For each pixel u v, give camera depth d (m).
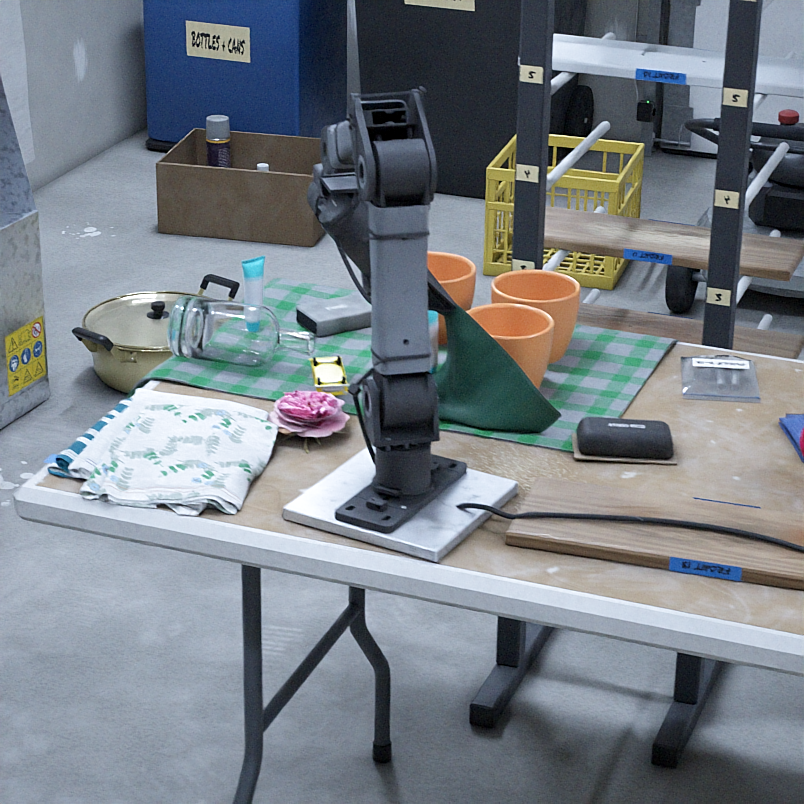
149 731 3.305
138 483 2.426
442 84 5.613
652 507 2.379
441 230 5.486
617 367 2.787
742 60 2.893
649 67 3.136
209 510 2.396
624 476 2.493
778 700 3.416
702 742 3.300
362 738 3.296
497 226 5.522
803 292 4.841
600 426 2.534
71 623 3.607
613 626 2.215
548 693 3.425
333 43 6.020
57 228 5.455
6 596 3.689
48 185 5.776
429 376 2.345
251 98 5.889
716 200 2.985
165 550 3.854
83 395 4.485
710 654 2.185
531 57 3.002
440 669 3.488
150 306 4.589
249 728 2.693
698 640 2.184
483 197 5.717
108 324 4.512
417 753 3.260
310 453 2.538
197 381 2.718
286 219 5.336
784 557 2.275
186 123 5.995
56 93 5.751
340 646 3.551
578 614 2.225
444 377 2.708
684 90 6.031
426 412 2.353
